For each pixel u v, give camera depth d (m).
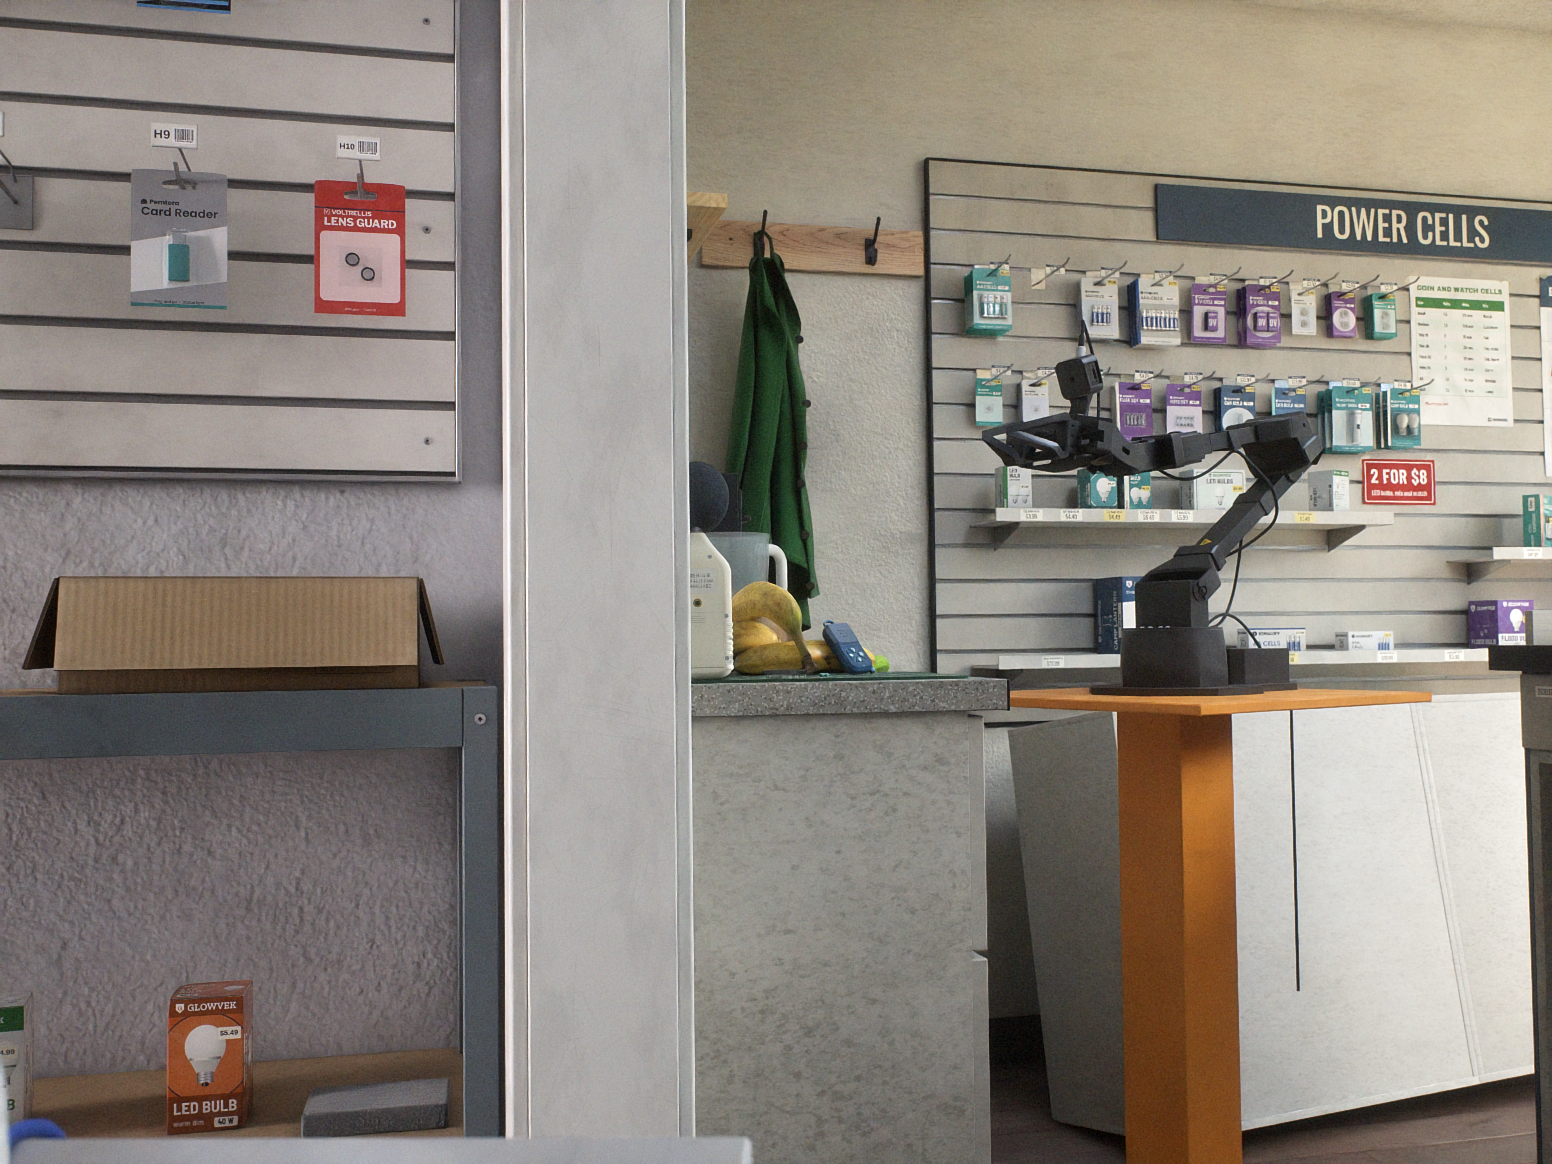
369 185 1.437
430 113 1.543
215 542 1.492
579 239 1.181
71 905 1.446
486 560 1.556
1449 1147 2.601
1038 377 3.201
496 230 1.572
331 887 1.505
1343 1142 2.632
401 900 1.521
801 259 3.082
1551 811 2.150
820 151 3.123
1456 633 3.428
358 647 1.256
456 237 1.542
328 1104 1.266
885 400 3.135
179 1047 1.260
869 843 1.353
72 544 1.460
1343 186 3.426
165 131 1.363
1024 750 2.867
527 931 1.157
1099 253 3.248
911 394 3.150
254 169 1.498
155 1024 1.460
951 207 3.169
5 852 1.434
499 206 1.574
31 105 1.450
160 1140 0.377
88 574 1.462
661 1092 1.169
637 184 1.194
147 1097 1.362
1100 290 3.210
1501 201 3.506
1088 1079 2.672
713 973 1.314
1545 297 3.523
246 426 1.486
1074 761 2.715
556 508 1.167
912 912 1.360
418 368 1.529
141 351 1.465
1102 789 2.637
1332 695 1.664
